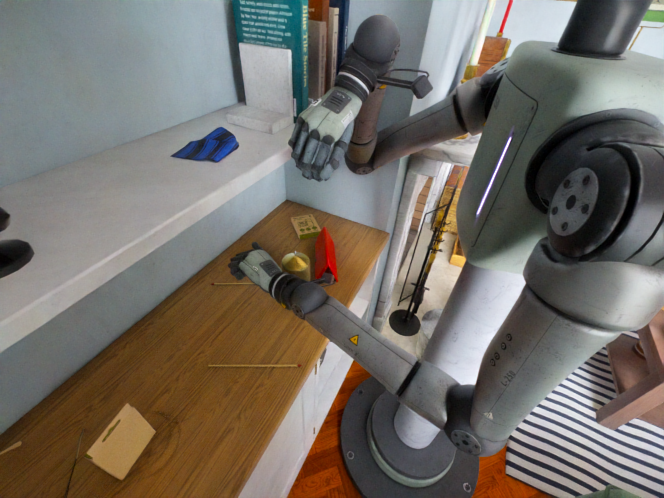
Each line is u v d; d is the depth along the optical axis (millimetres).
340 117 466
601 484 1155
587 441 1267
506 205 407
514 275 529
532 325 323
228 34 688
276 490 871
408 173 1011
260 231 996
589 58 350
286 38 585
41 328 538
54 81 445
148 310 740
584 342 295
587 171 262
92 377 612
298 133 489
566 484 1146
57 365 585
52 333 558
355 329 530
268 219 1049
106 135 531
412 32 688
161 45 564
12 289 296
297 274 688
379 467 1126
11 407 537
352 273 873
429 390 463
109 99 517
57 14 425
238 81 759
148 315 730
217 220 856
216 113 708
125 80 529
